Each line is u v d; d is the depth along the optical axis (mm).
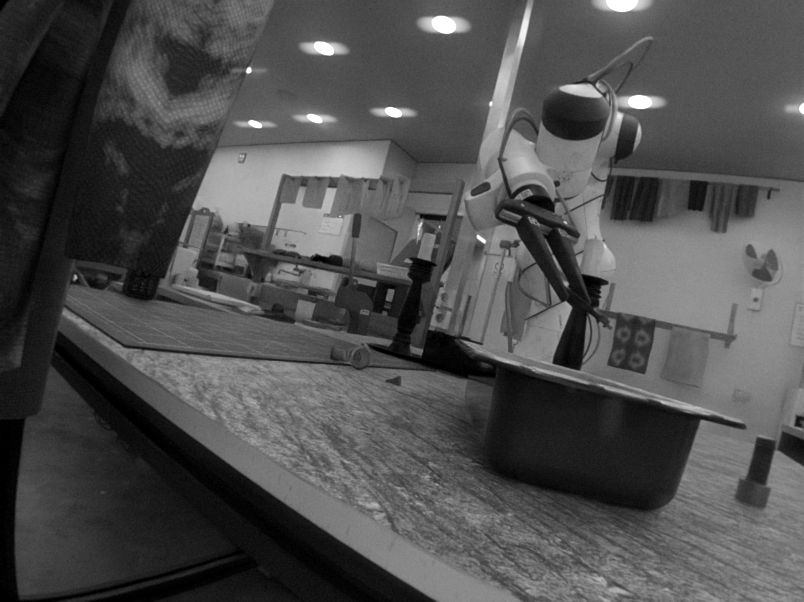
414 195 4719
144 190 134
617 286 3478
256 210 5284
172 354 410
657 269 3340
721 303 3059
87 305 527
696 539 250
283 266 4835
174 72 136
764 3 1584
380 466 261
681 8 1812
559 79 2666
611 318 3460
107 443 1919
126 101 127
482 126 3579
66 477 1513
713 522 291
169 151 138
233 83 151
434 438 358
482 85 2973
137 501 1534
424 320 1819
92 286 3978
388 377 635
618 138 935
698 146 2931
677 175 3370
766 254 2788
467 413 509
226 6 145
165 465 299
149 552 1269
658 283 3319
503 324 2238
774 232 2937
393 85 3276
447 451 330
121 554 1210
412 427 377
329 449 268
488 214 641
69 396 2317
